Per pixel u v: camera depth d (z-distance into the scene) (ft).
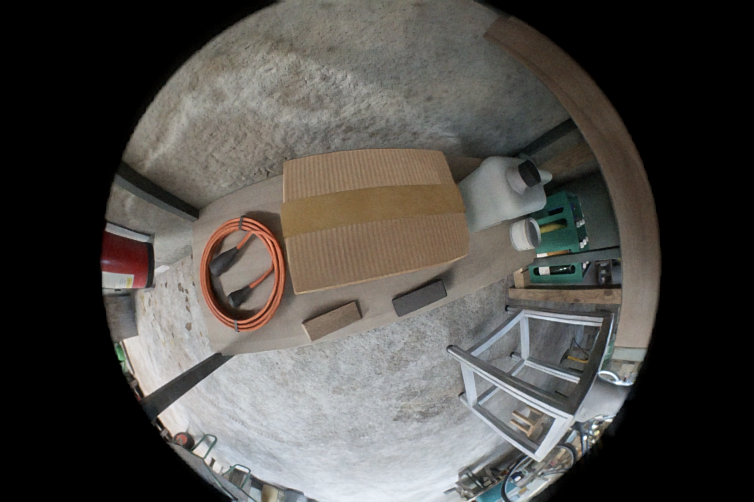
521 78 0.373
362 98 0.687
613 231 1.253
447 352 2.365
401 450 2.054
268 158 0.925
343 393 2.014
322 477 1.596
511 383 1.098
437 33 0.232
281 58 0.265
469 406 1.983
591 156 0.610
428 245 0.777
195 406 1.184
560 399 0.526
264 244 1.103
